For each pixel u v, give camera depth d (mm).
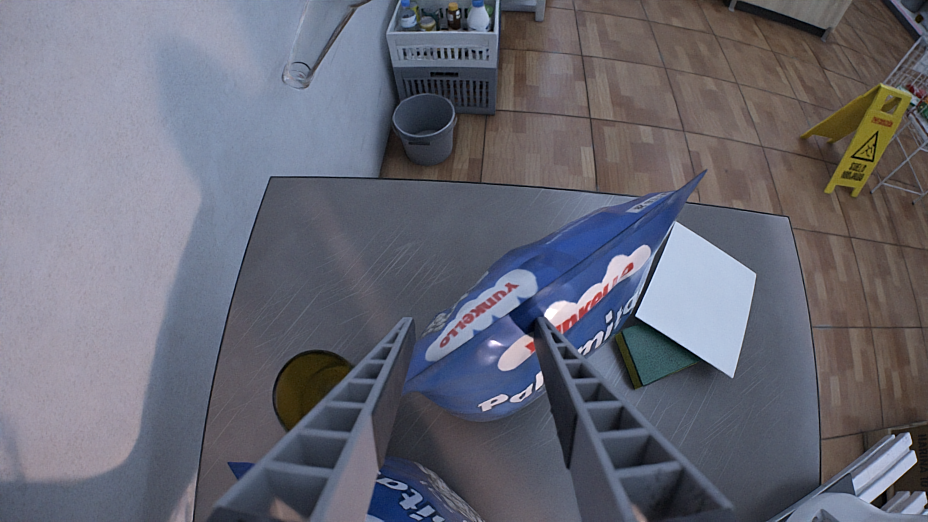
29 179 284
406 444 371
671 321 375
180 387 569
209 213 640
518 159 1662
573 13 2096
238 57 647
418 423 379
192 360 605
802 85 1874
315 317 427
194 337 612
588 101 1791
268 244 466
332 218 475
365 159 1472
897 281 1337
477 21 1370
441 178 1639
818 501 257
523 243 451
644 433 86
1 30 211
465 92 1657
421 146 1541
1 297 257
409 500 199
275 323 426
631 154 1657
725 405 365
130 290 461
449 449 368
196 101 559
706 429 357
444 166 1662
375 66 1449
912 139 1717
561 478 351
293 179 502
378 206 478
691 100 1792
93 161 375
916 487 768
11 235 268
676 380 381
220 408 388
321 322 424
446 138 1558
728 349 361
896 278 1343
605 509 70
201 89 565
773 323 395
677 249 428
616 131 1710
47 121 295
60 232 335
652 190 1580
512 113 1767
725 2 2186
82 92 335
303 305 433
